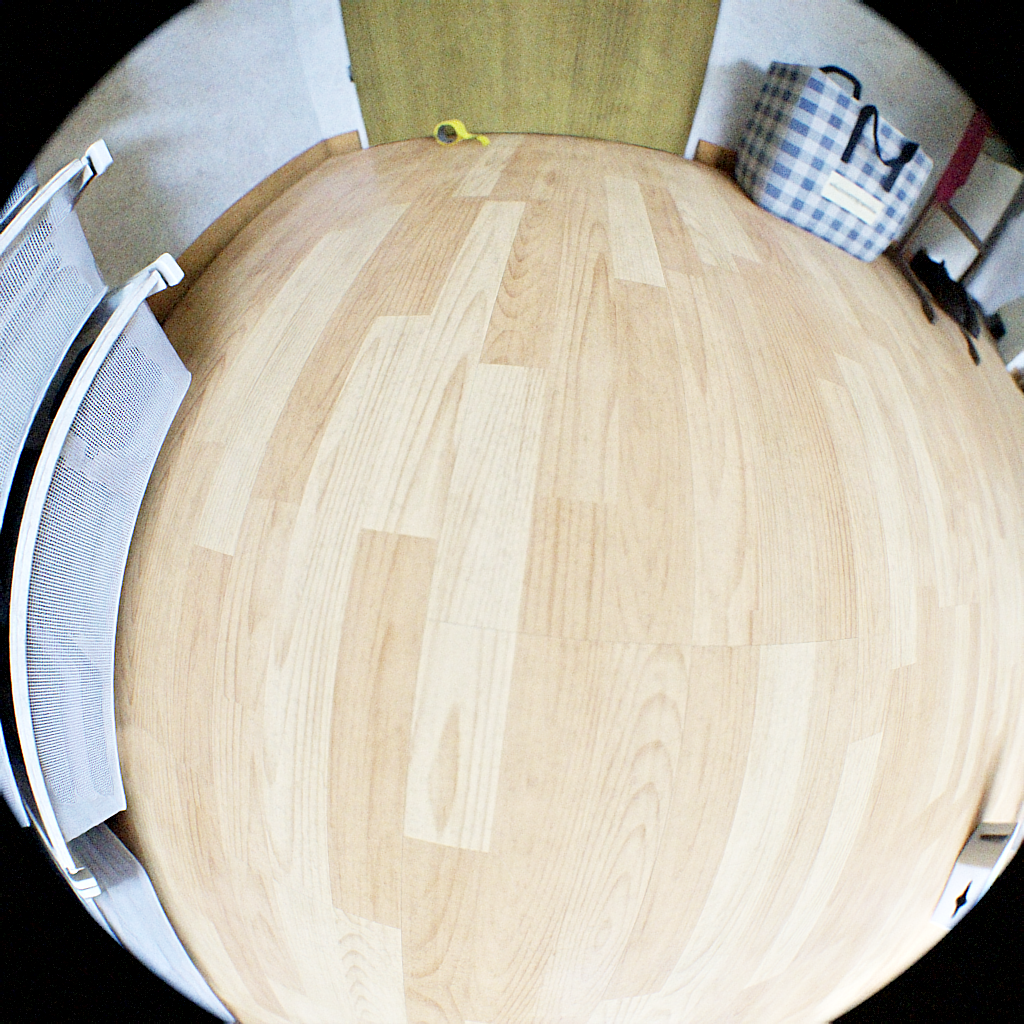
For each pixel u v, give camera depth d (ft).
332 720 0.698
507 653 0.774
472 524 0.875
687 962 0.375
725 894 0.496
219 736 0.640
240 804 0.567
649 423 0.982
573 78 1.441
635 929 0.473
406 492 0.902
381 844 0.583
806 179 1.243
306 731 0.681
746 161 1.545
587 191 1.528
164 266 0.509
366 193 1.584
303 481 0.909
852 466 0.958
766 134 1.193
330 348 1.081
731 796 0.629
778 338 1.150
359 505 0.888
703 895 0.506
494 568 0.840
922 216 1.094
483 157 1.760
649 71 1.251
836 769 0.615
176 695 0.661
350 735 0.688
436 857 0.580
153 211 0.792
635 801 0.644
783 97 0.838
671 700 0.733
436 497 0.898
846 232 1.456
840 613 0.788
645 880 0.549
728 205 1.626
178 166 0.756
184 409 1.016
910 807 0.469
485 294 1.162
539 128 1.947
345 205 1.534
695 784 0.651
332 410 0.990
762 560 0.848
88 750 0.285
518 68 1.382
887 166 0.760
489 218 1.380
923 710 0.629
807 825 0.556
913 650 0.720
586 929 0.484
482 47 1.176
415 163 1.764
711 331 1.131
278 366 1.063
